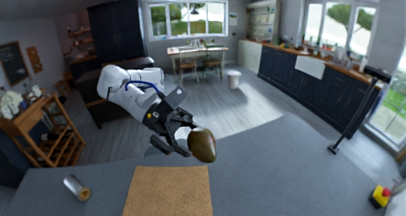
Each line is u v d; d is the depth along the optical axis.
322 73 1.594
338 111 1.397
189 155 0.287
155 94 0.296
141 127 1.712
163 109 0.254
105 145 1.372
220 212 0.327
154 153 1.015
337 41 1.604
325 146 0.495
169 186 0.407
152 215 0.308
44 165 0.729
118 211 0.299
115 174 0.425
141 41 2.789
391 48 0.695
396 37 0.582
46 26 1.754
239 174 0.448
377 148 0.915
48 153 0.686
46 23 1.733
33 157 0.589
